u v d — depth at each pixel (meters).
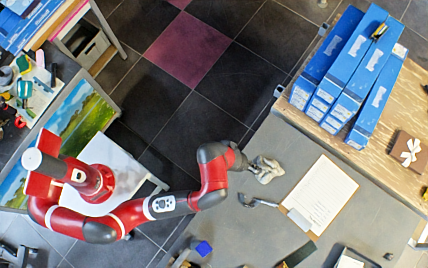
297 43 2.526
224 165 1.100
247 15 2.618
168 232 2.211
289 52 2.509
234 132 2.367
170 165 2.332
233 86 2.460
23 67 1.698
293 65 2.478
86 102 1.926
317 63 1.368
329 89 1.255
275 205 1.419
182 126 2.402
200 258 1.396
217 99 2.440
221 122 2.392
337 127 1.423
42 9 1.626
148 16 2.673
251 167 1.268
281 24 2.579
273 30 2.568
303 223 1.392
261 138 1.519
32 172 1.168
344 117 1.326
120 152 1.742
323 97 1.309
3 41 1.521
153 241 2.201
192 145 2.361
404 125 1.503
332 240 1.380
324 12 2.590
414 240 1.909
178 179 2.303
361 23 1.326
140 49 2.593
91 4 1.895
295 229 1.404
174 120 2.418
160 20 2.654
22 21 1.556
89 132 2.144
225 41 2.565
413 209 1.436
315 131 1.523
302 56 2.494
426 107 1.519
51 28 1.753
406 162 1.430
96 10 1.964
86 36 2.438
